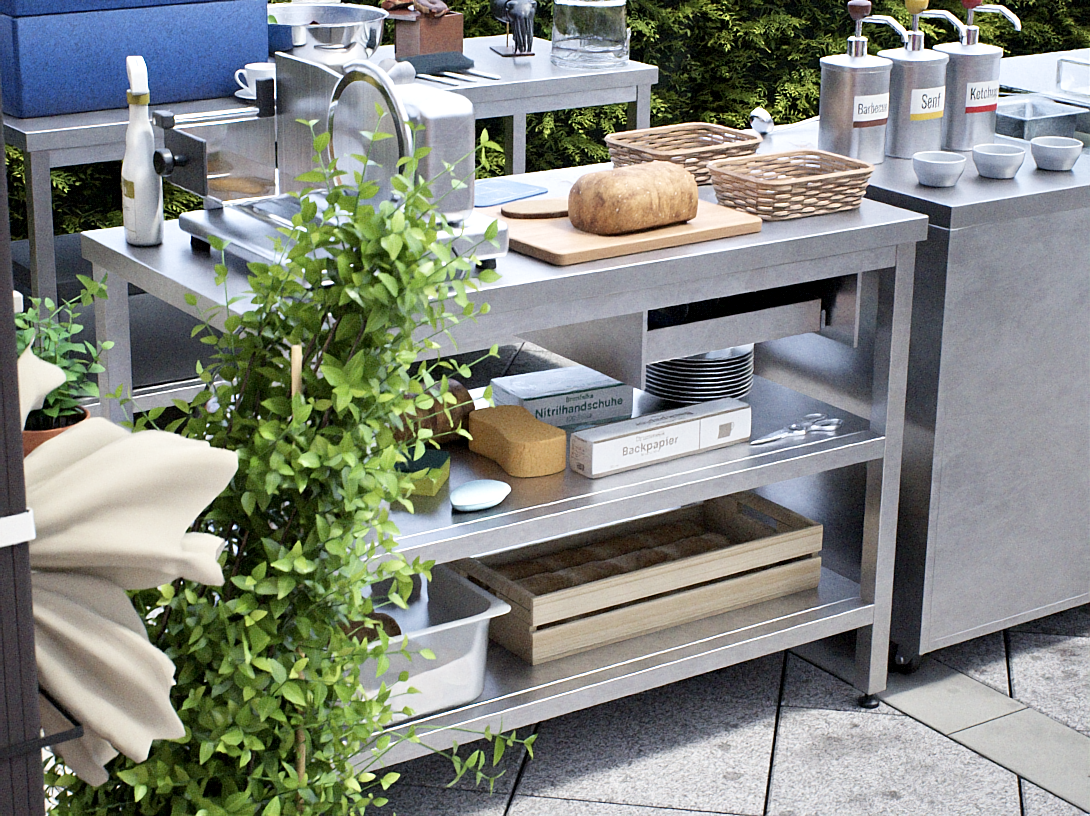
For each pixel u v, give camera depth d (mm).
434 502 3329
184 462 1747
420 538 3189
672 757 3630
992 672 3959
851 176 3548
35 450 1692
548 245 3251
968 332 3678
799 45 7449
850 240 3468
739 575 3739
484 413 3552
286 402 2077
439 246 1945
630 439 3460
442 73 5144
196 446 1761
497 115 5102
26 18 4522
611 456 3445
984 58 3952
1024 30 7850
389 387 2166
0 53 4586
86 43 4614
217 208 3335
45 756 2832
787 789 3530
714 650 3554
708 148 3710
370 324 1994
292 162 3341
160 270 3162
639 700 3832
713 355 3798
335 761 2193
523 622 3487
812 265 3458
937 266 3628
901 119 3909
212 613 2066
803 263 3446
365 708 2116
